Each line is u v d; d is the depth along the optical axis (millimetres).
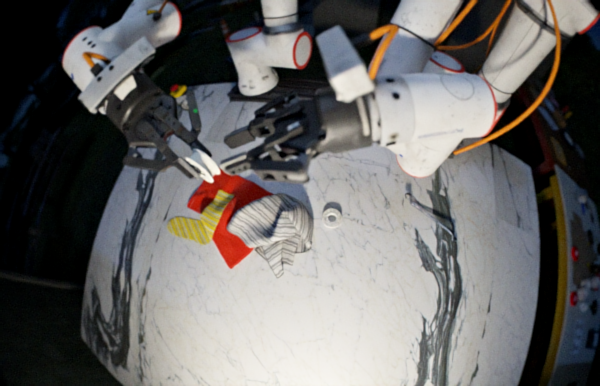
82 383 327
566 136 809
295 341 448
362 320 459
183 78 1851
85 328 417
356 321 459
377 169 544
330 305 467
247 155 194
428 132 174
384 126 168
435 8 119
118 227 510
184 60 2080
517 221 517
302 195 525
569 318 547
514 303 460
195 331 447
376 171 542
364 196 525
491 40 190
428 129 170
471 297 468
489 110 142
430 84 143
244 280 478
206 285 474
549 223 1190
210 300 466
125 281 469
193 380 415
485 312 457
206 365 427
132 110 131
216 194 518
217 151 562
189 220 510
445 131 171
